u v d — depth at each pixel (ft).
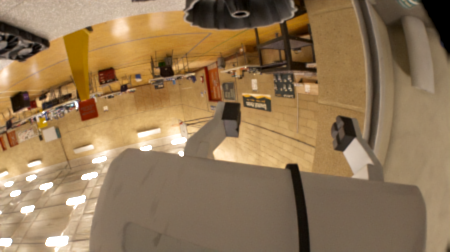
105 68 14.838
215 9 1.201
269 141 17.574
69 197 38.259
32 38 0.810
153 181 0.258
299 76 10.960
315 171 1.268
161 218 0.226
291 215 0.177
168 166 0.263
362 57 0.557
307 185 0.187
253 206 0.199
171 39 10.441
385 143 1.034
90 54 9.072
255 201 0.201
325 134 1.089
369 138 0.774
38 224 27.302
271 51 13.022
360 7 0.404
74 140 51.390
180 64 23.629
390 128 1.020
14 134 43.099
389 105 0.853
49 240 18.567
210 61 24.298
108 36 7.146
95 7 0.886
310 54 9.106
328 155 1.094
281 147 15.773
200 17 1.182
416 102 0.546
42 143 47.866
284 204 0.187
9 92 7.961
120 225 0.236
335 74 0.832
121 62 14.288
